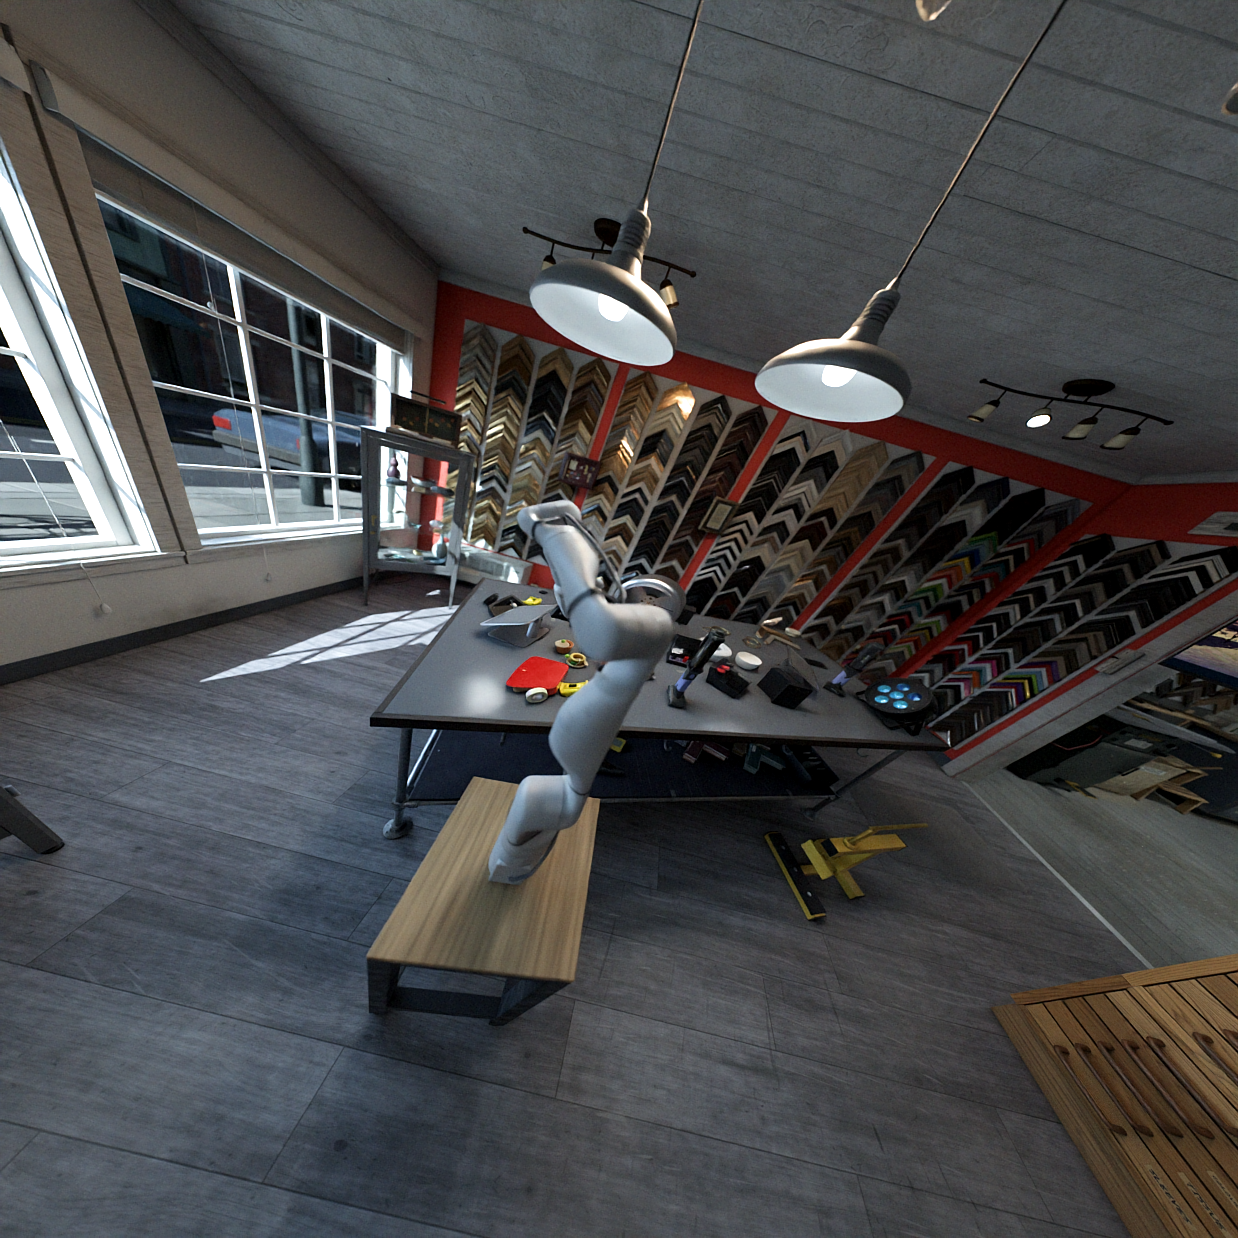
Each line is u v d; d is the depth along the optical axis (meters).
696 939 1.059
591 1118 0.715
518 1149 0.662
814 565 2.601
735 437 2.229
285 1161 0.595
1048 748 2.478
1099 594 1.992
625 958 0.971
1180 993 0.816
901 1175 0.753
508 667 0.987
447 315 2.114
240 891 0.890
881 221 0.971
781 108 0.776
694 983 0.961
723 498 2.394
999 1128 0.858
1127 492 2.125
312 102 1.118
